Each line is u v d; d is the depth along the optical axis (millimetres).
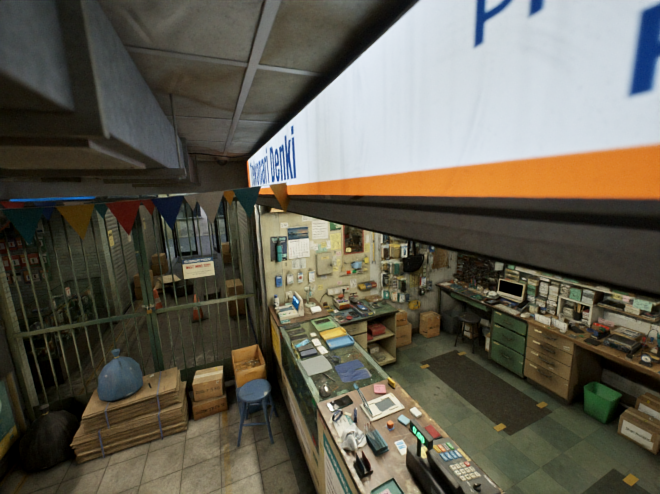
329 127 769
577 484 2106
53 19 277
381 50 517
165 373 2884
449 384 3206
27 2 236
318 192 901
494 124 330
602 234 296
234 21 542
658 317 2521
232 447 2508
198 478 2245
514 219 381
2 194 2287
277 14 525
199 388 2850
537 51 281
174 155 1147
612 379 2965
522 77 296
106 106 401
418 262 3917
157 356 2985
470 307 4584
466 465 1299
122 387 2489
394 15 540
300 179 1067
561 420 2675
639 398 2603
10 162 566
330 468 1657
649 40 211
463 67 361
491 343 3586
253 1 487
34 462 2306
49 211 2002
